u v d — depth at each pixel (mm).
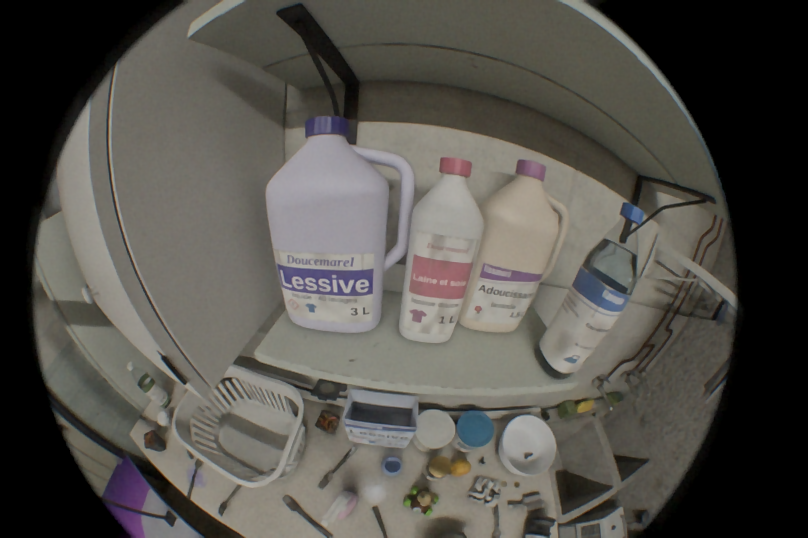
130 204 73
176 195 123
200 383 177
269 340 280
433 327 281
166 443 350
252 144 209
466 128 245
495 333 324
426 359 275
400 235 259
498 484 406
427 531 314
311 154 183
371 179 196
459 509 367
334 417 584
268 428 564
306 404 683
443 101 224
